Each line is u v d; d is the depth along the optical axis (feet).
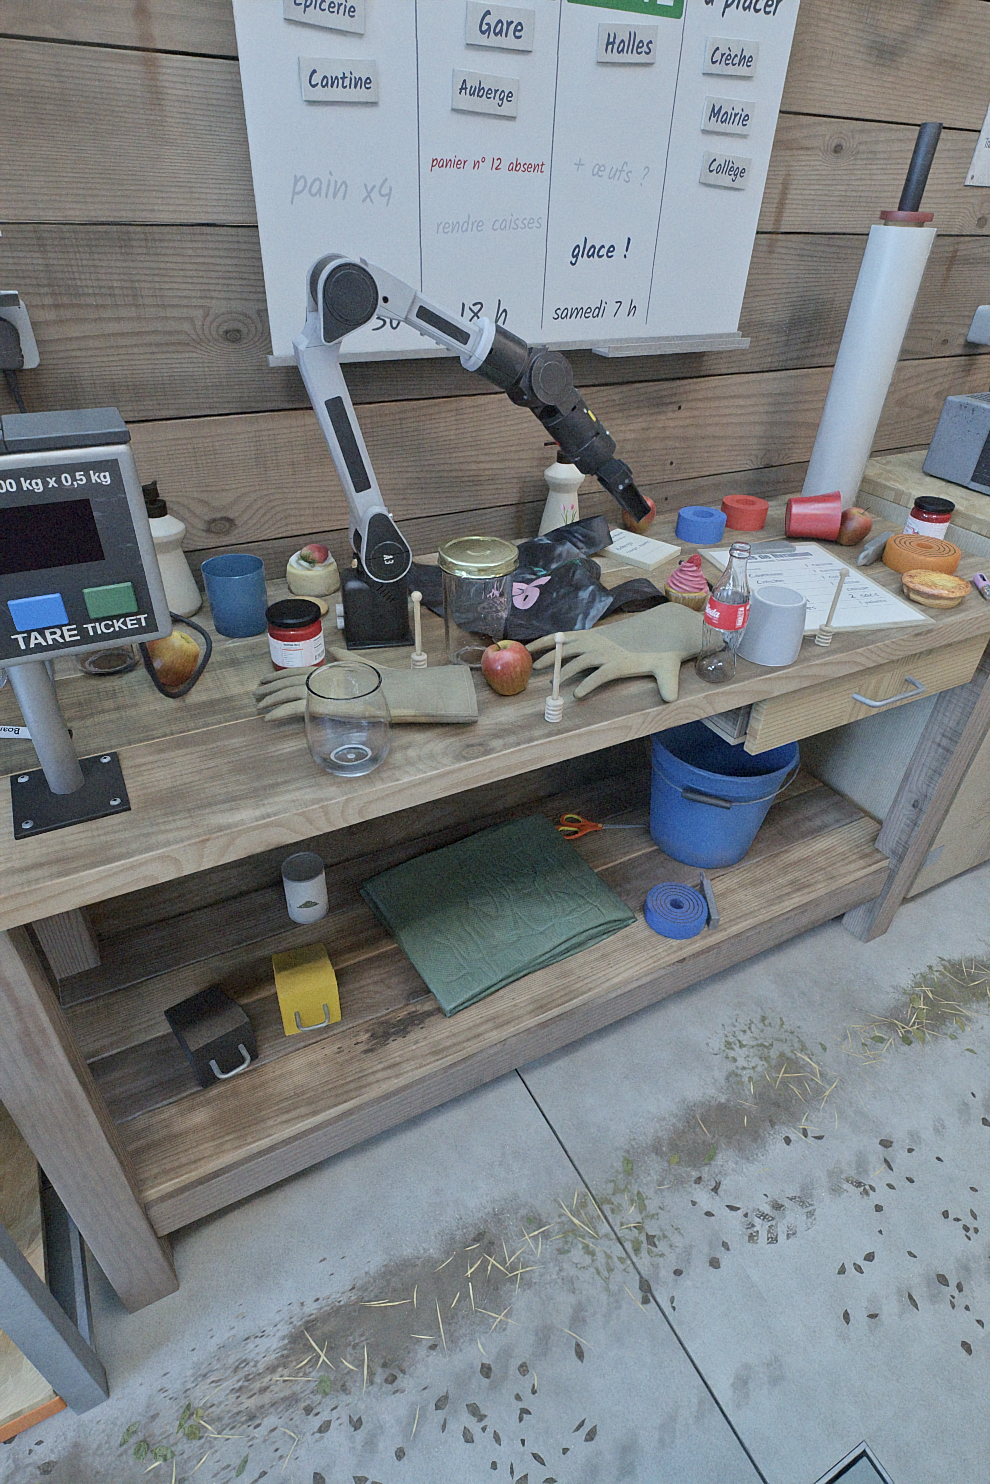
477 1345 3.720
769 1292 3.941
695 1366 3.699
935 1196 4.348
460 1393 3.570
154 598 2.225
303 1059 4.016
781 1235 4.158
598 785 5.931
